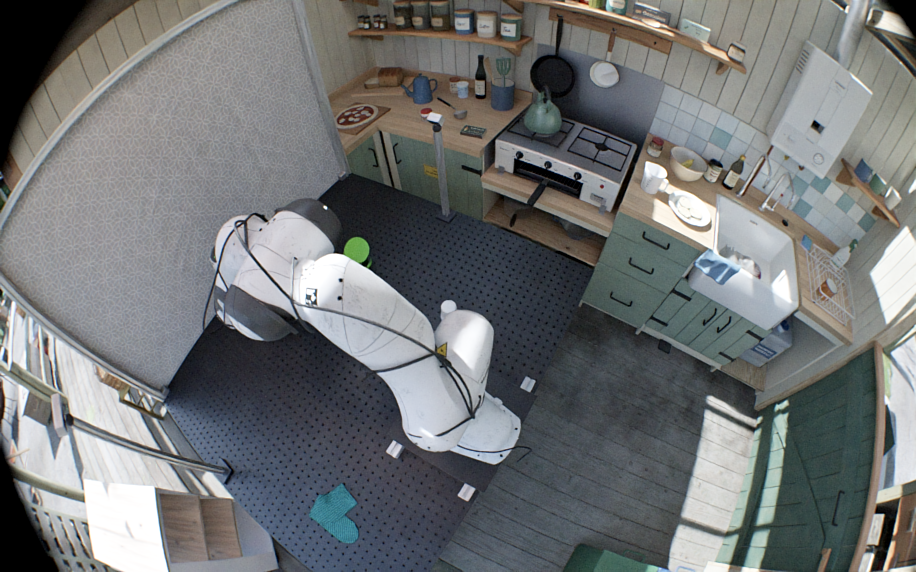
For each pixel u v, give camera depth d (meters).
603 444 1.706
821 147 0.865
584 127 1.530
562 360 1.947
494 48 1.543
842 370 1.046
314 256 0.430
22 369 0.862
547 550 1.434
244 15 0.587
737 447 1.640
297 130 1.061
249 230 0.427
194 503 0.933
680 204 1.329
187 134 0.666
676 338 1.816
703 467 1.602
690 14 0.915
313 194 1.307
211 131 0.741
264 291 0.380
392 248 1.201
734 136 1.252
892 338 0.747
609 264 1.665
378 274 1.146
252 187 1.005
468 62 1.686
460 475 0.808
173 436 1.593
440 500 0.806
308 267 0.405
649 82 1.304
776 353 1.584
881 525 0.771
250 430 0.866
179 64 0.506
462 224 1.255
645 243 1.434
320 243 0.436
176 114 0.594
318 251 0.435
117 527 0.569
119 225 0.564
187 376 0.935
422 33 1.433
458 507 0.798
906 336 1.538
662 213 1.308
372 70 1.937
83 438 1.386
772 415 1.518
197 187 0.791
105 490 0.633
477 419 0.744
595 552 1.163
